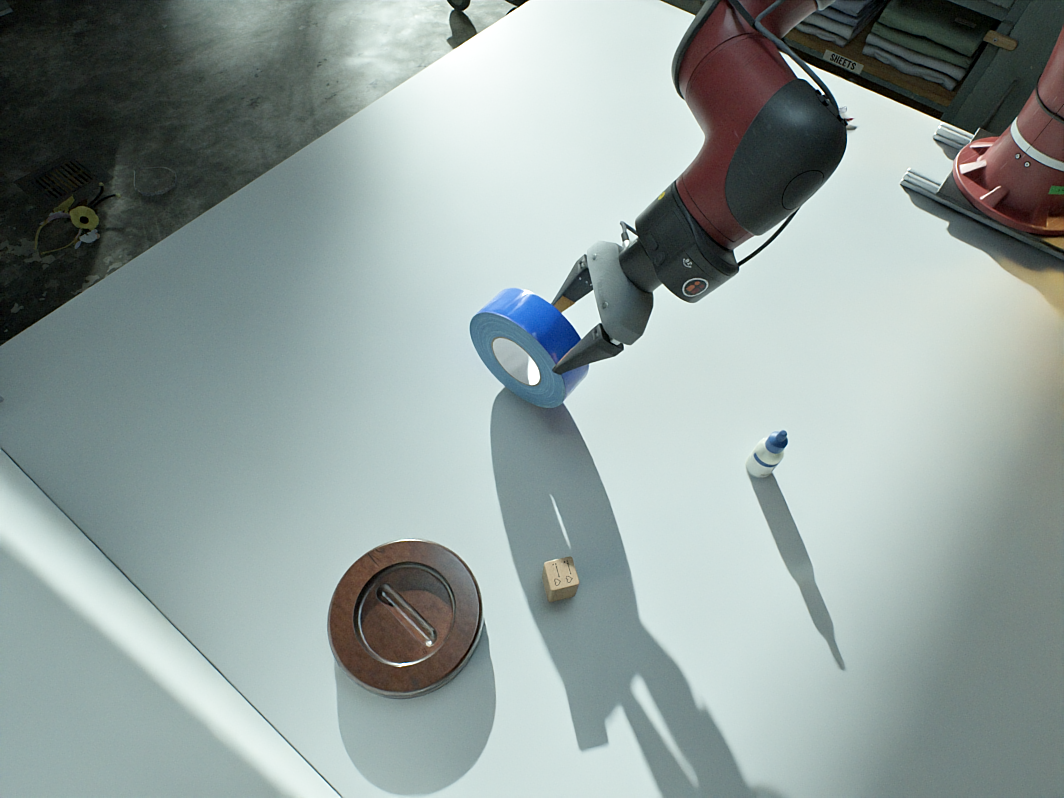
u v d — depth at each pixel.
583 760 0.609
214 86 2.278
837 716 0.636
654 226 0.586
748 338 0.872
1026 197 0.954
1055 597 0.705
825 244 0.968
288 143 2.138
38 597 0.384
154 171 2.046
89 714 0.295
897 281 0.935
